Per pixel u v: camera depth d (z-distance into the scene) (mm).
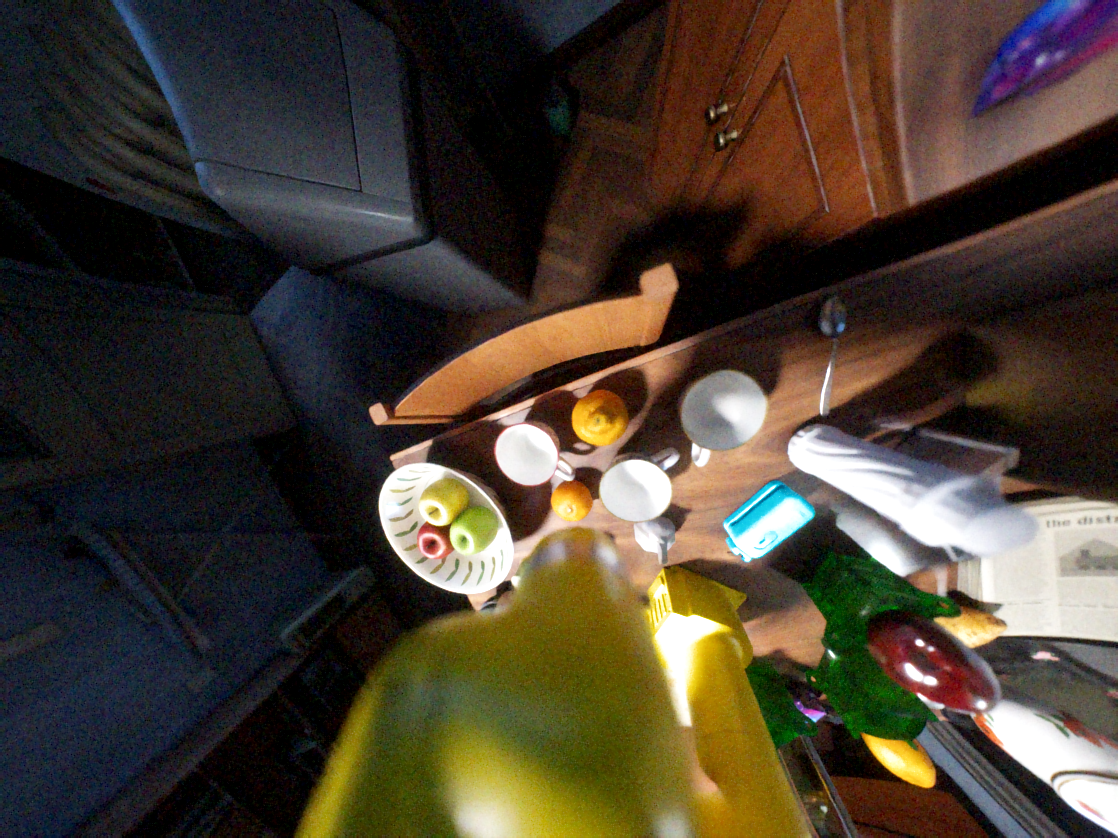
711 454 309
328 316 1257
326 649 1406
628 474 333
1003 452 177
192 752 917
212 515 1337
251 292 1327
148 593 897
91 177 565
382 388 1303
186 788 904
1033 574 238
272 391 1428
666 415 308
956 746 718
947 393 230
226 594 1286
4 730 801
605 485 319
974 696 169
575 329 251
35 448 744
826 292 236
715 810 172
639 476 330
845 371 251
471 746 56
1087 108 150
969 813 739
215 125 246
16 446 902
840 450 214
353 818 50
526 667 68
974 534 121
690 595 320
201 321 1170
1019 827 630
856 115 194
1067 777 243
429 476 379
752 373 274
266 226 333
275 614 1455
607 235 887
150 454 922
